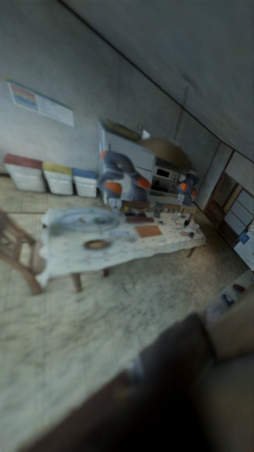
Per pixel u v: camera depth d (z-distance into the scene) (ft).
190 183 5.940
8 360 2.416
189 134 7.903
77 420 1.459
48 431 1.342
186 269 6.195
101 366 2.915
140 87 5.375
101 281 4.063
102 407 1.593
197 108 4.532
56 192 5.390
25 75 3.831
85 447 0.323
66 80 4.277
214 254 8.269
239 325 2.078
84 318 3.306
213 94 2.339
